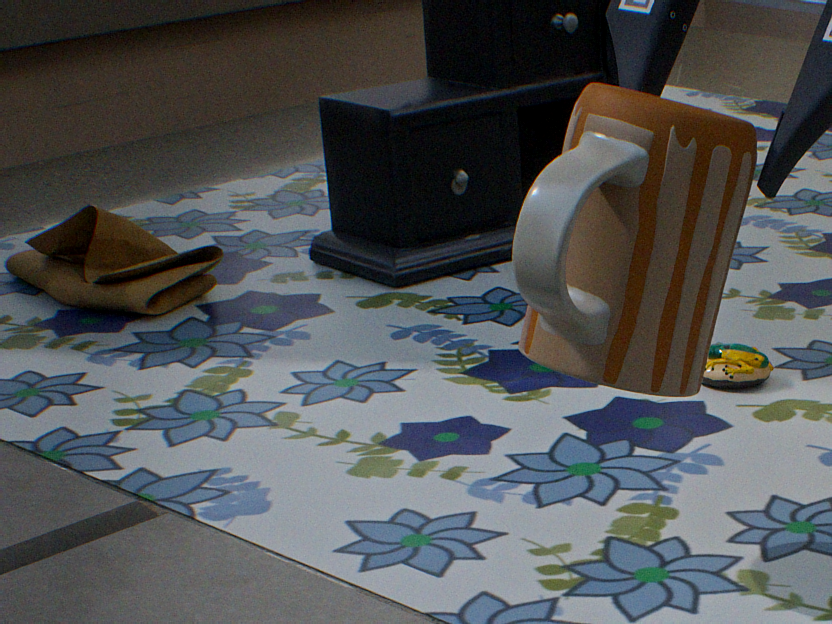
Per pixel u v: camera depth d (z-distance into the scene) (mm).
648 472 1041
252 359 1221
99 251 1349
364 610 664
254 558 705
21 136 1984
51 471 784
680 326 852
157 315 1308
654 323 845
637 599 900
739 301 1315
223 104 2159
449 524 982
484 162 1398
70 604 672
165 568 698
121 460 1069
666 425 1105
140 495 1023
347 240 1396
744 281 1357
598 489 1021
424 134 1356
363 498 1015
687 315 853
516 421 1114
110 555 709
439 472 1046
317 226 1509
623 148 825
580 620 882
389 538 968
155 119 2098
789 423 1104
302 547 960
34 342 1259
